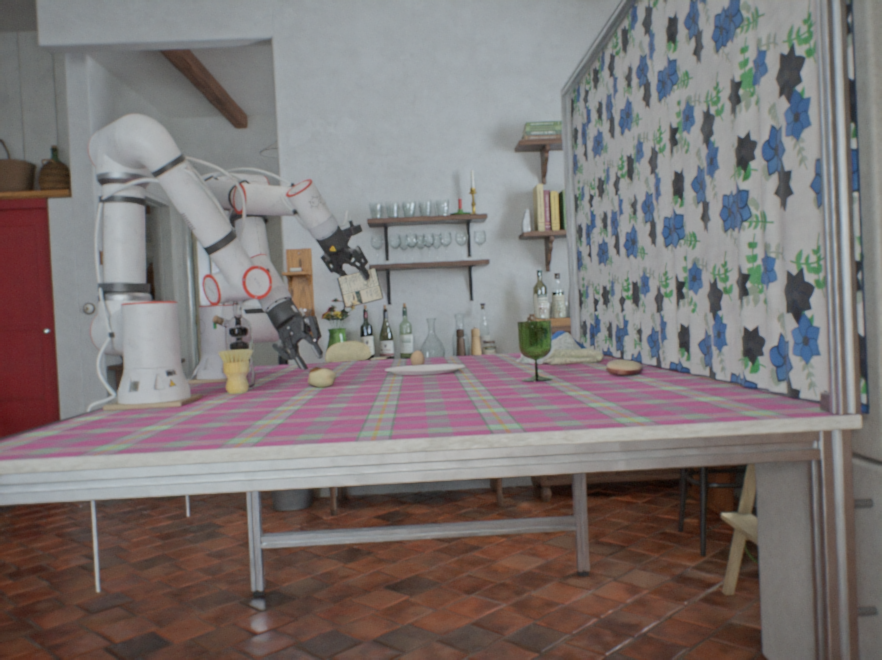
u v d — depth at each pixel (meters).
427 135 4.399
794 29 1.233
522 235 4.255
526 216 4.275
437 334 4.420
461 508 4.003
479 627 2.507
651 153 2.000
